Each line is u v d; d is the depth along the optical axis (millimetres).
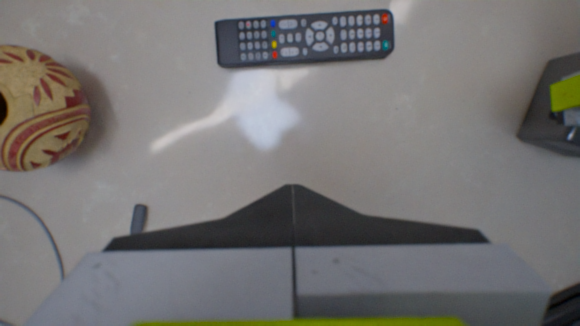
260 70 371
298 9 364
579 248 386
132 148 381
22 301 401
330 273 52
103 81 374
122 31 368
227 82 372
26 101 282
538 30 363
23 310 402
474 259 54
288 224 73
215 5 364
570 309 363
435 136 376
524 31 363
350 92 372
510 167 378
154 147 381
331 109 374
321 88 372
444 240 63
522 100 370
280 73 371
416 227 68
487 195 382
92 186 386
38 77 288
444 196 382
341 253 57
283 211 84
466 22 363
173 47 369
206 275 53
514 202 382
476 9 361
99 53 371
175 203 387
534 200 381
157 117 377
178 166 383
